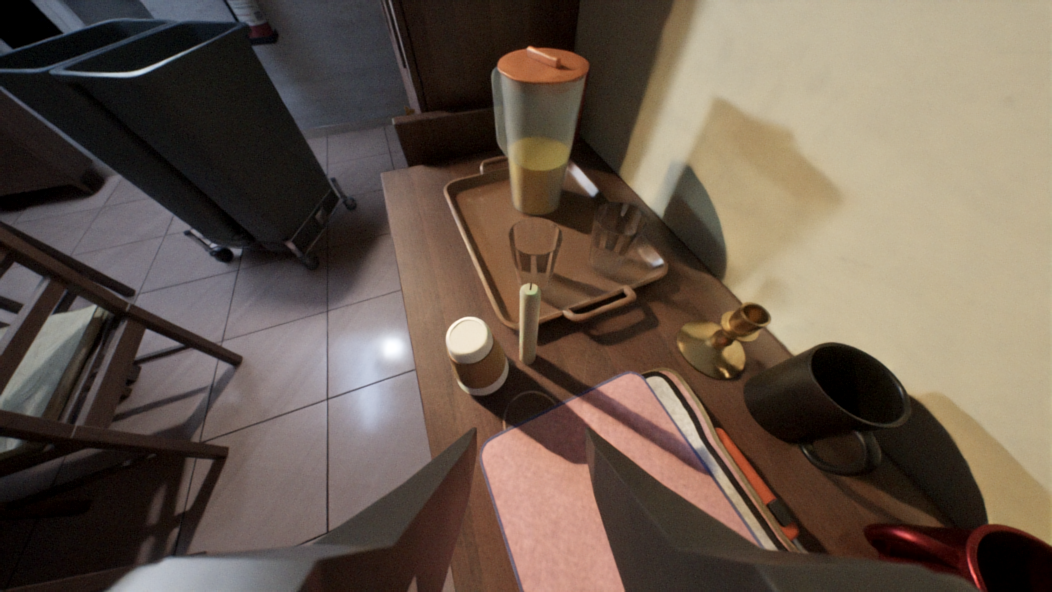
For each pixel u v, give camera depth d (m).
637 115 0.528
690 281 0.458
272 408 1.123
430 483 0.077
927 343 0.273
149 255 1.576
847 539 0.281
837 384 0.318
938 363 0.271
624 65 0.522
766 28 0.316
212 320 1.346
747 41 0.336
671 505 0.067
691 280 0.461
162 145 0.980
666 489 0.073
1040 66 0.189
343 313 1.366
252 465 1.015
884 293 0.291
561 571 0.264
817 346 0.289
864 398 0.294
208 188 1.127
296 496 0.964
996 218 0.220
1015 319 0.226
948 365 0.265
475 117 0.631
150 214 1.765
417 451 1.039
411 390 1.162
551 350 0.393
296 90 2.026
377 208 1.796
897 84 0.245
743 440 0.330
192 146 0.977
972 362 0.252
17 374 0.727
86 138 0.986
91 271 1.285
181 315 1.361
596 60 0.587
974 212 0.229
